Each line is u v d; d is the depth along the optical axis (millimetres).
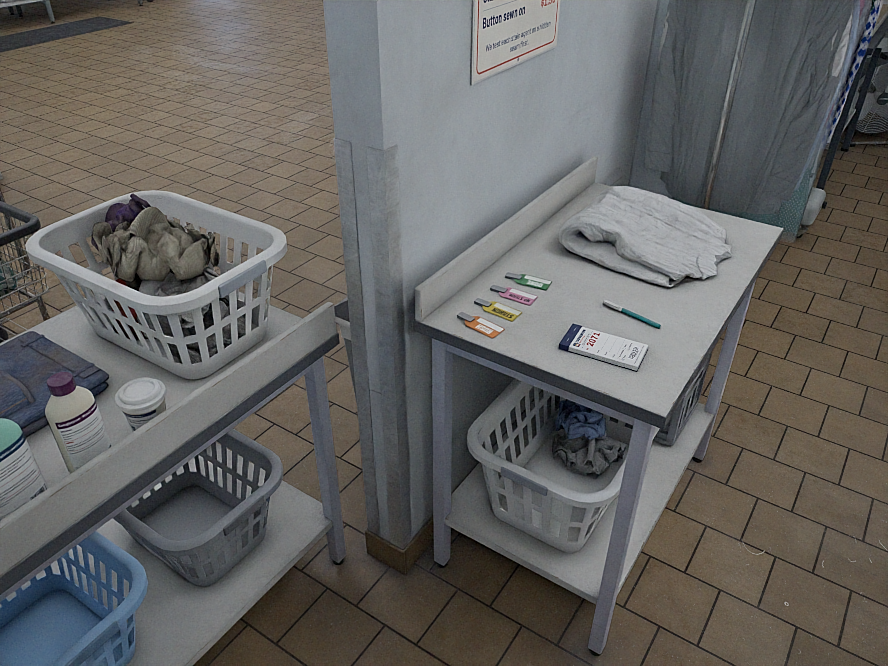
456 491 2014
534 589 2008
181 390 1470
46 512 1137
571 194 2067
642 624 1920
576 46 1891
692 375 1420
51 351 1505
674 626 1916
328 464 1839
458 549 2119
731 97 2041
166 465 1320
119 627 1453
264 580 1798
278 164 4554
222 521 1647
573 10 1809
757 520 2211
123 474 1244
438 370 1655
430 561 2085
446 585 2018
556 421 2107
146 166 4523
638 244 1727
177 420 1310
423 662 1832
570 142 2063
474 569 2062
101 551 1596
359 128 1349
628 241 1727
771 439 2505
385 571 2056
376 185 1392
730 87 2028
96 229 1483
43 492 1138
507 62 1609
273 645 1869
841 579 2037
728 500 2276
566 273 1743
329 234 3768
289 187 4262
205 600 1751
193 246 1463
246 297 1482
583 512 1945
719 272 1748
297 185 4286
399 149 1381
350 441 2493
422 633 1898
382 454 1830
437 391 1693
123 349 1586
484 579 2035
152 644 1656
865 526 2192
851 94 3814
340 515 1975
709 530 2179
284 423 2568
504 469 1707
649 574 2049
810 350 2934
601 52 2041
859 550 2119
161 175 4406
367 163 1377
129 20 7978
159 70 6325
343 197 1459
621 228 1764
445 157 1529
